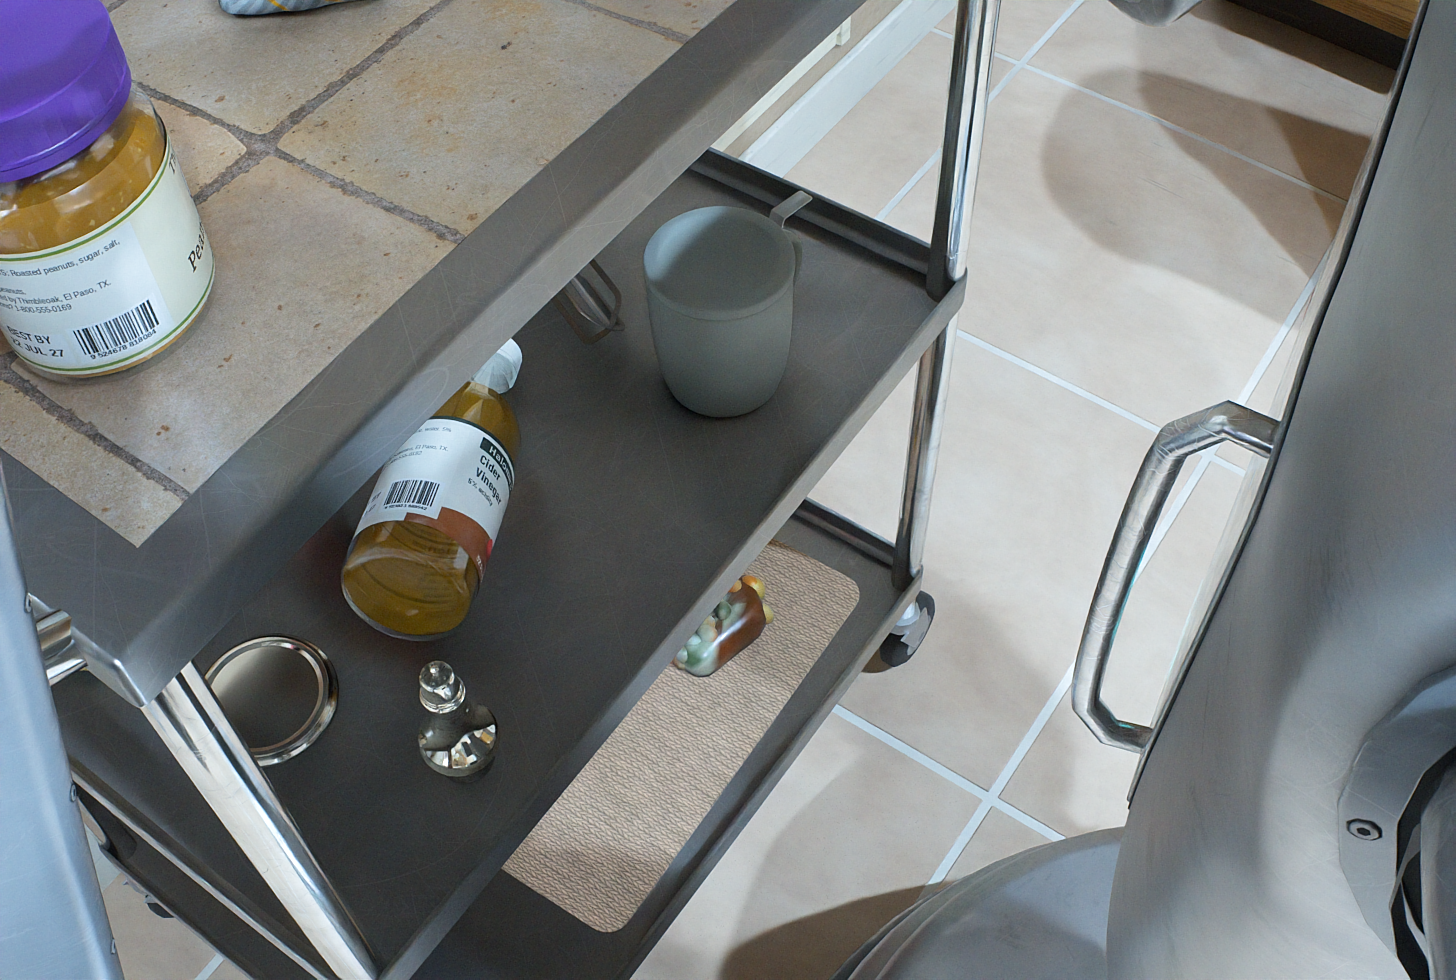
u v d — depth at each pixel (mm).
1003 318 1647
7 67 422
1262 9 1943
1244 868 272
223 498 477
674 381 922
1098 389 1585
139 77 604
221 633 869
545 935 1128
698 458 924
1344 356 222
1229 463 1526
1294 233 1709
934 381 1054
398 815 800
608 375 965
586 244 555
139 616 453
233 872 785
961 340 1631
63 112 419
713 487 912
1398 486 188
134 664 449
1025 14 1957
